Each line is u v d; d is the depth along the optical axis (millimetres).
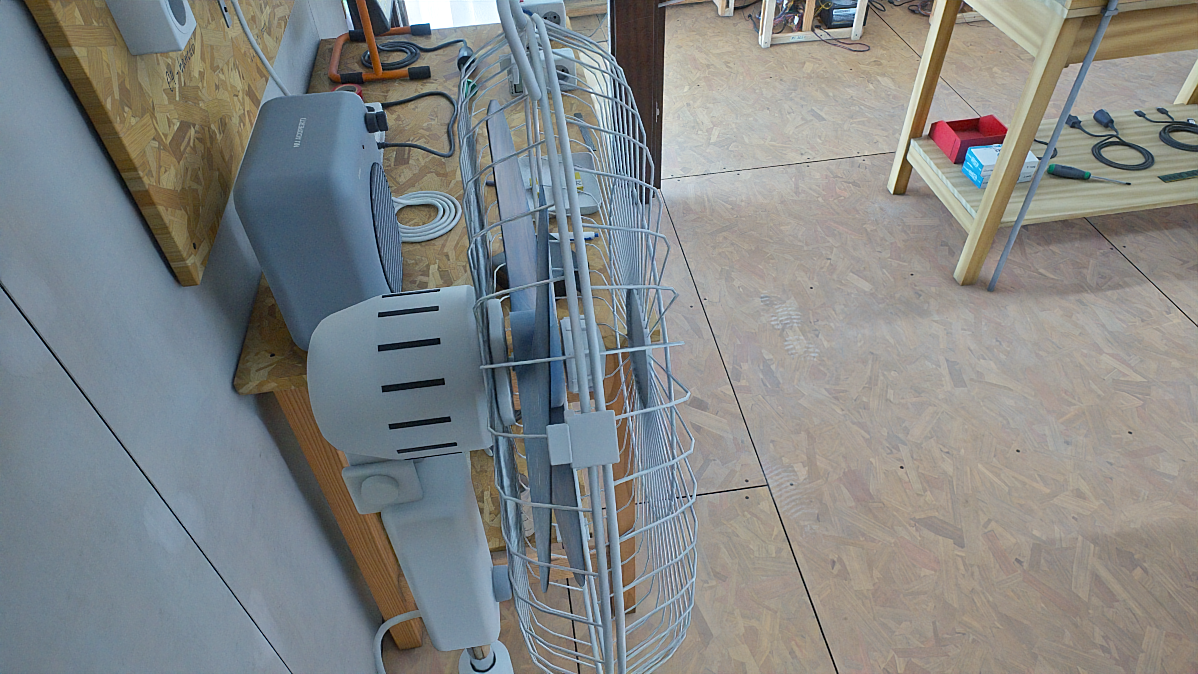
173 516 760
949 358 1979
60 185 646
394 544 594
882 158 2650
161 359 775
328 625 1195
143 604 689
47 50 655
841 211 2445
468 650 782
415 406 466
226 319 949
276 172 796
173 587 744
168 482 758
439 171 1252
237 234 1023
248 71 1082
